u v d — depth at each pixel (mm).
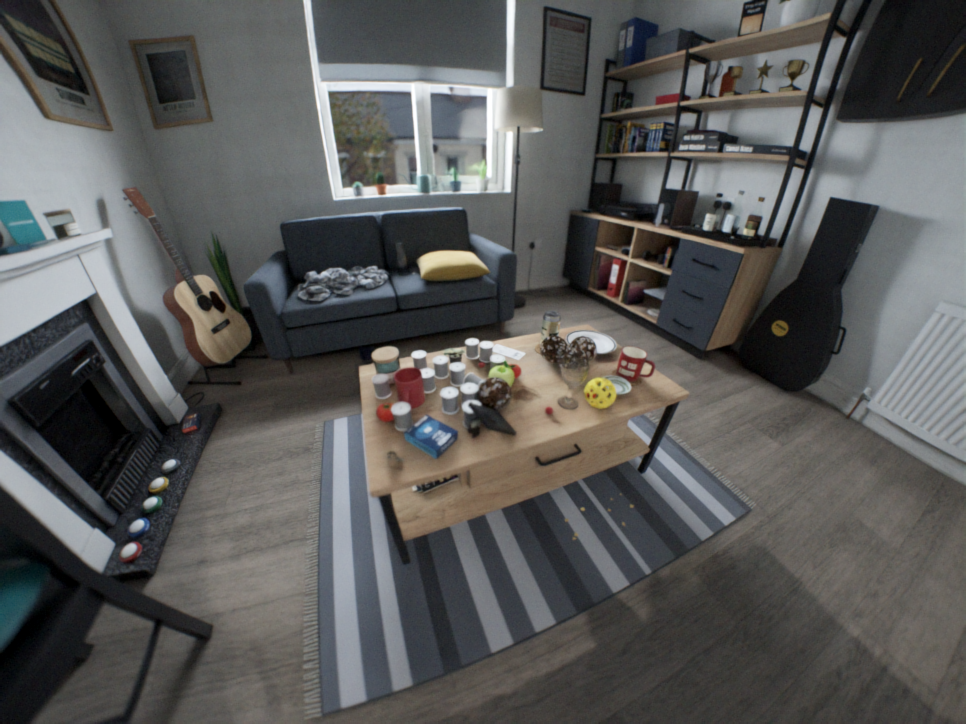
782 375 1610
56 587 398
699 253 1702
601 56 2132
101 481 907
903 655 581
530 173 2463
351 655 691
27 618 358
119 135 1270
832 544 860
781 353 1596
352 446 1308
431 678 658
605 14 1966
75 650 373
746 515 996
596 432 875
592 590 827
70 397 884
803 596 743
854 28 988
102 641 628
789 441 1282
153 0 1185
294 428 1404
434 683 653
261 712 569
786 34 1117
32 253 660
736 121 1639
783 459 1197
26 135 807
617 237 2580
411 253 2105
